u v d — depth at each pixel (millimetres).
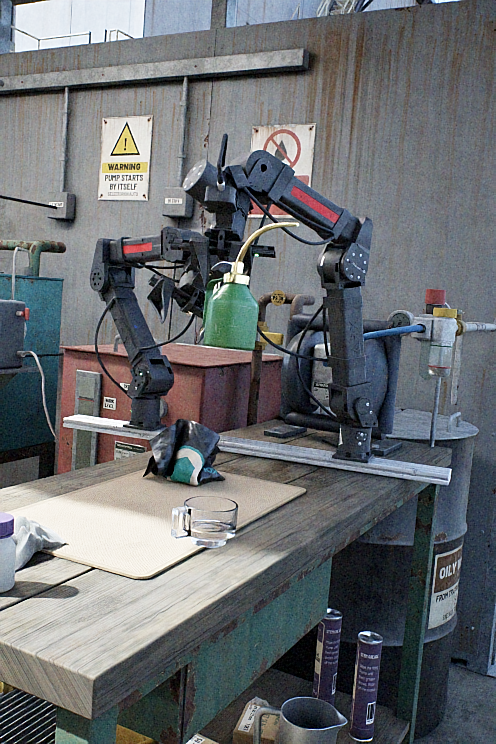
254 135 2764
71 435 1982
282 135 2709
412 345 2523
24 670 648
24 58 3290
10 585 762
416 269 2504
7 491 1115
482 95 2375
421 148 2476
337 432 1694
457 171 2424
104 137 3096
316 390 1657
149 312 3036
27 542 846
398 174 2517
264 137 2744
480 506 2442
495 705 2283
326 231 1297
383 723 1745
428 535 1717
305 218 1273
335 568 1989
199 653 810
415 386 2525
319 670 1771
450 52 2416
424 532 1721
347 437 1421
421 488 1613
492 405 2408
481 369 2419
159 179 2981
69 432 1985
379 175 2548
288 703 1500
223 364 1837
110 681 629
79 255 3197
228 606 808
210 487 1212
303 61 2610
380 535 1954
